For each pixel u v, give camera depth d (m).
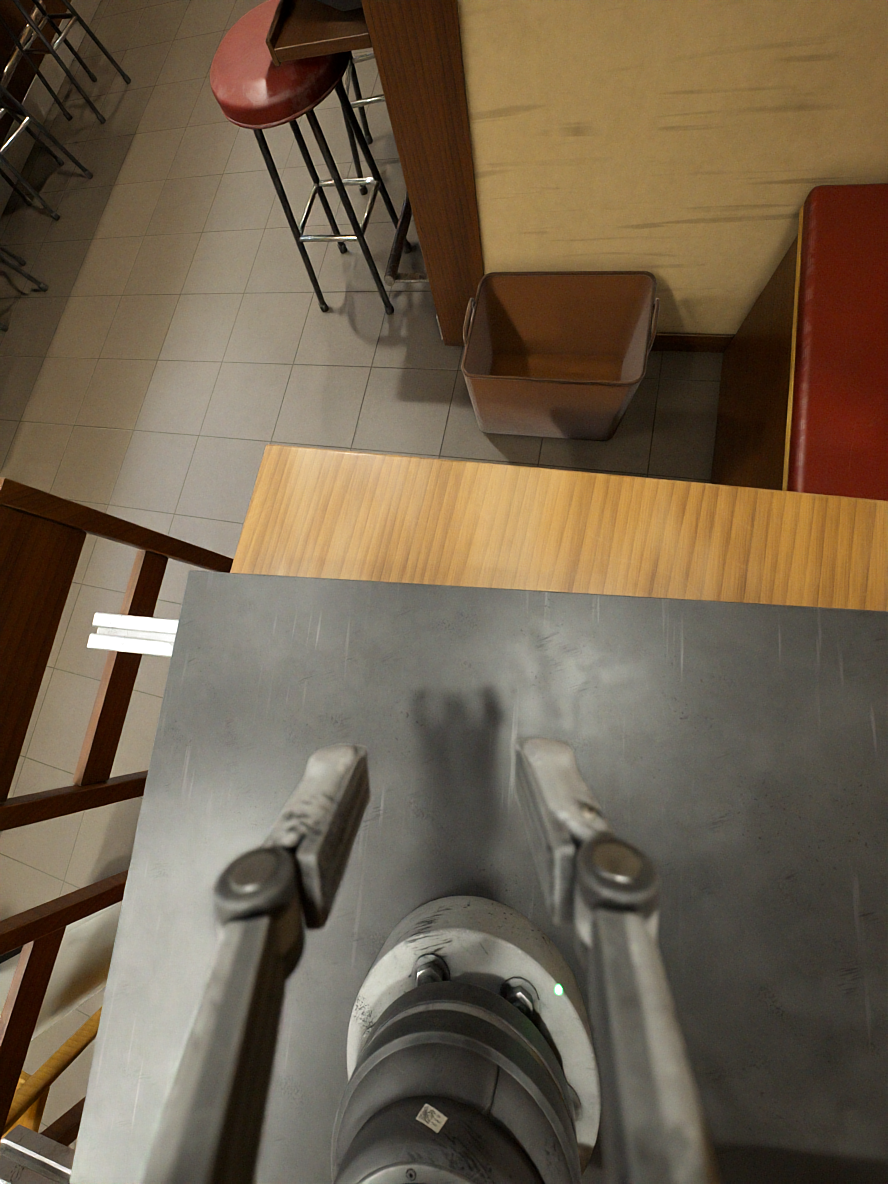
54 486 1.541
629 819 0.313
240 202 1.638
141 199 1.765
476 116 0.754
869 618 0.307
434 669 0.363
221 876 0.063
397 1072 0.210
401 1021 0.235
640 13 0.597
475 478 0.440
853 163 0.710
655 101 0.687
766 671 0.314
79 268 1.758
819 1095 0.262
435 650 0.366
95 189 1.845
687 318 1.072
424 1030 0.222
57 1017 0.938
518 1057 0.216
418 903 0.330
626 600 0.343
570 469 1.166
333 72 0.868
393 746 0.357
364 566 0.446
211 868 0.368
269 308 1.499
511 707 0.345
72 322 1.699
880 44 0.577
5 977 0.853
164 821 0.385
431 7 0.624
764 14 0.574
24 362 1.711
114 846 1.219
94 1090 0.351
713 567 0.378
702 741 0.313
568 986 0.275
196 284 1.597
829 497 0.370
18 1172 0.365
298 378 1.413
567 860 0.066
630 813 0.313
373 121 1.581
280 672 0.391
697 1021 0.282
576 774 0.087
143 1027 0.353
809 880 0.284
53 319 1.727
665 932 0.295
